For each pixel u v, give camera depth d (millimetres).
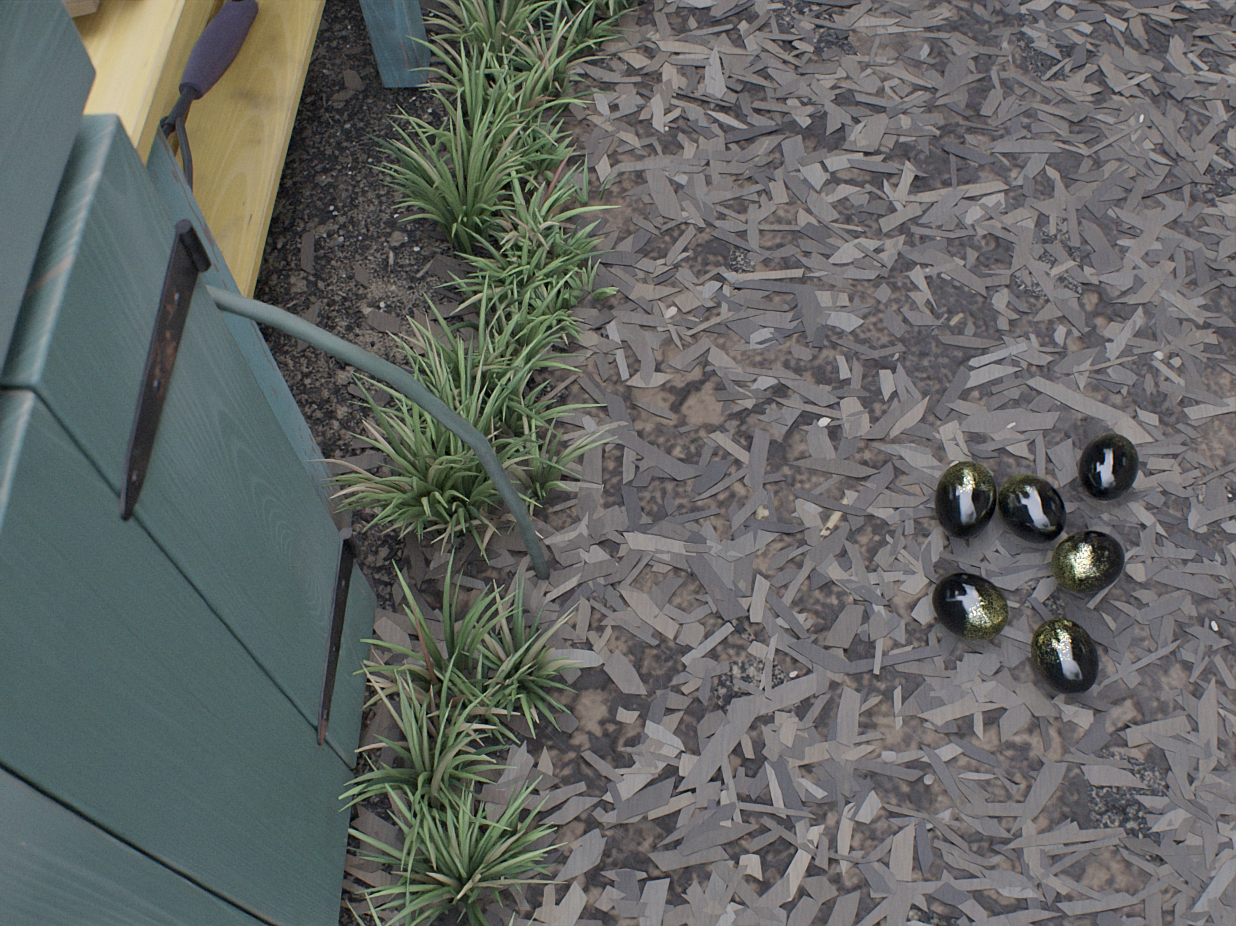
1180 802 938
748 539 1047
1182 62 1236
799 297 1136
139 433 555
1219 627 995
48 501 479
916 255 1150
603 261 1164
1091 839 933
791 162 1200
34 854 464
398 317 1155
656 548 1047
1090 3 1276
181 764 610
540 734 994
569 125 1234
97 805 520
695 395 1105
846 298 1135
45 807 475
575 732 993
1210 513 1034
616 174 1172
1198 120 1208
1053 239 1153
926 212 1171
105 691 529
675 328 1132
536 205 1146
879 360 1109
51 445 480
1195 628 994
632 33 1276
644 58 1264
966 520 1007
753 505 1059
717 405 1100
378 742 993
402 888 883
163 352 577
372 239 1192
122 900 540
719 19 1280
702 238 1171
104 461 527
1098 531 996
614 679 1004
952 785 958
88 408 510
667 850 952
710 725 987
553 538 1055
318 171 1230
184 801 613
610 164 1211
